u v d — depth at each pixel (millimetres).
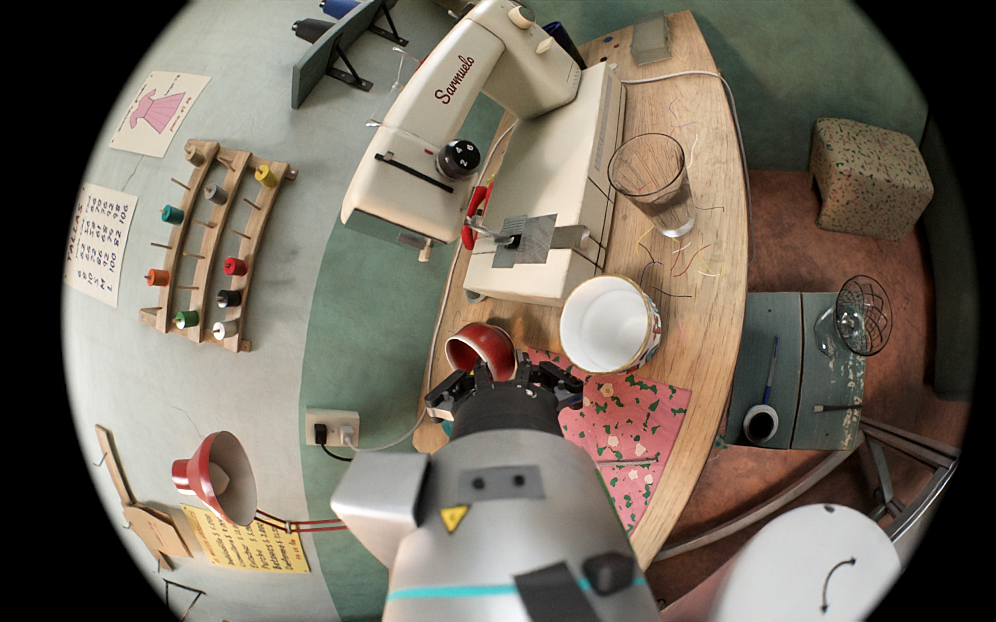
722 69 377
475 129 566
